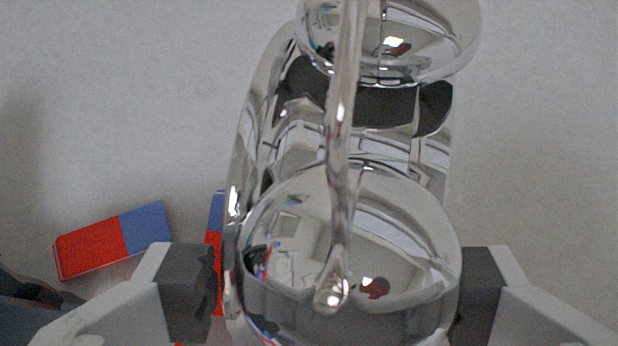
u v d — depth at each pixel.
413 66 0.099
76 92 0.240
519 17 0.258
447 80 0.119
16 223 0.215
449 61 0.101
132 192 0.221
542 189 0.223
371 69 0.100
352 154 0.109
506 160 0.228
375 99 0.115
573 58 0.249
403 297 0.079
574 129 0.234
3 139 0.230
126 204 0.219
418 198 0.085
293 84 0.117
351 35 0.057
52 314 0.167
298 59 0.123
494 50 0.250
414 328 0.081
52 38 0.252
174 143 0.230
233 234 0.106
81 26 0.254
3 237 0.212
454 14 0.099
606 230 0.216
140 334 0.093
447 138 0.107
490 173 0.225
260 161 0.108
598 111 0.238
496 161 0.228
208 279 0.110
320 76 0.120
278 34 0.124
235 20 0.255
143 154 0.228
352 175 0.086
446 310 0.083
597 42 0.253
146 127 0.233
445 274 0.082
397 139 0.108
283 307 0.083
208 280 0.109
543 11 0.260
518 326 0.088
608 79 0.245
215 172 0.225
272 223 0.087
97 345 0.076
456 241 0.087
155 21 0.255
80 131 0.232
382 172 0.088
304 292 0.081
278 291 0.083
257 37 0.251
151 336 0.096
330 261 0.078
